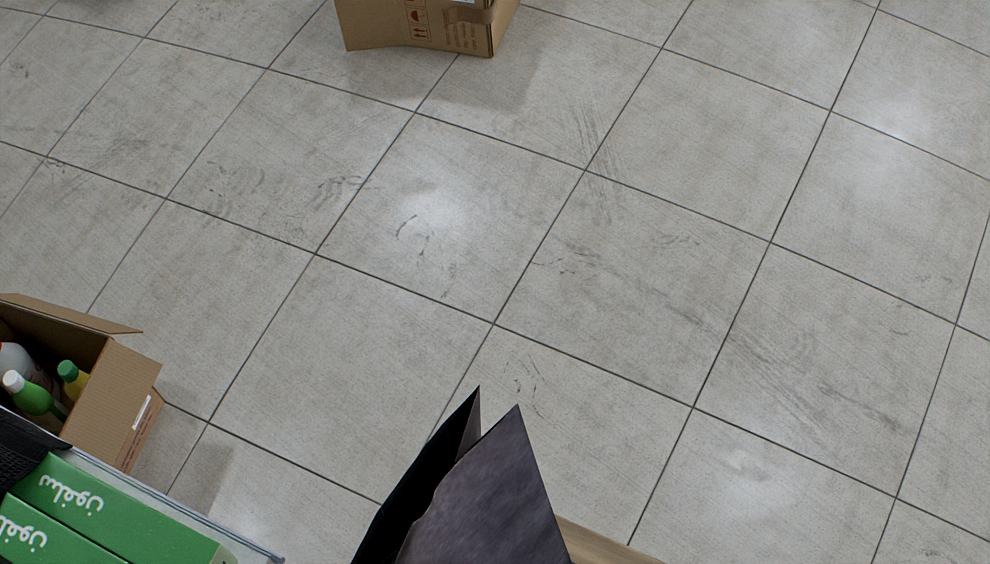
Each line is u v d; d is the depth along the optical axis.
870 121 2.077
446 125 2.058
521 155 2.032
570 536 0.892
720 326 1.909
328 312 1.916
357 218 1.984
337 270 1.945
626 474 1.817
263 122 2.068
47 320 1.626
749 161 2.032
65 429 1.547
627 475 1.816
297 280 1.942
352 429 1.840
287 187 2.010
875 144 2.055
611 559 0.886
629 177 2.015
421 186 2.008
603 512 1.794
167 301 1.927
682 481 1.813
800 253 1.962
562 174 2.016
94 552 0.735
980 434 1.847
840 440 1.839
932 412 1.860
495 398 1.860
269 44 2.146
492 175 2.015
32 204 2.015
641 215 1.986
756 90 2.097
